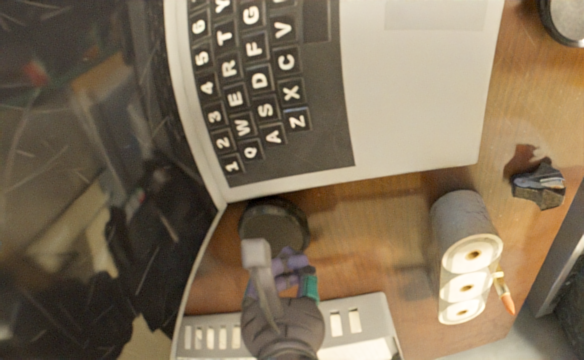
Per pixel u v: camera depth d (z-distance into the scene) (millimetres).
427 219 301
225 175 141
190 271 103
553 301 725
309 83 145
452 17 165
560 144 316
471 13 169
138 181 52
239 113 126
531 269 487
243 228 172
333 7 125
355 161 200
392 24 150
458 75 196
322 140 175
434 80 190
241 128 132
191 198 109
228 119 123
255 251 97
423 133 214
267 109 137
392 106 187
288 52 125
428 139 220
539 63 236
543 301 720
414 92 189
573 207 572
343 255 275
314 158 179
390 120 193
